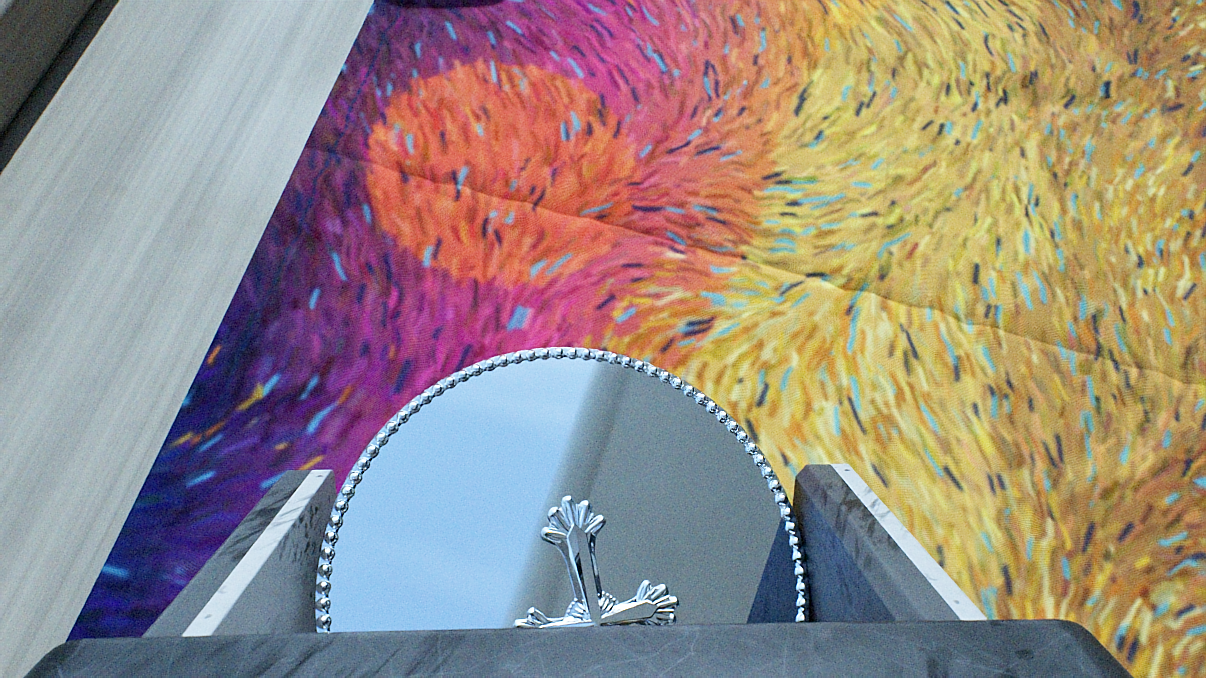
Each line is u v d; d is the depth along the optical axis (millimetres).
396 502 126
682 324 192
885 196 217
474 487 129
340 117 203
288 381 173
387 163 199
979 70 241
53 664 68
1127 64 251
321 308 181
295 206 191
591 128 213
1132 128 239
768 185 213
